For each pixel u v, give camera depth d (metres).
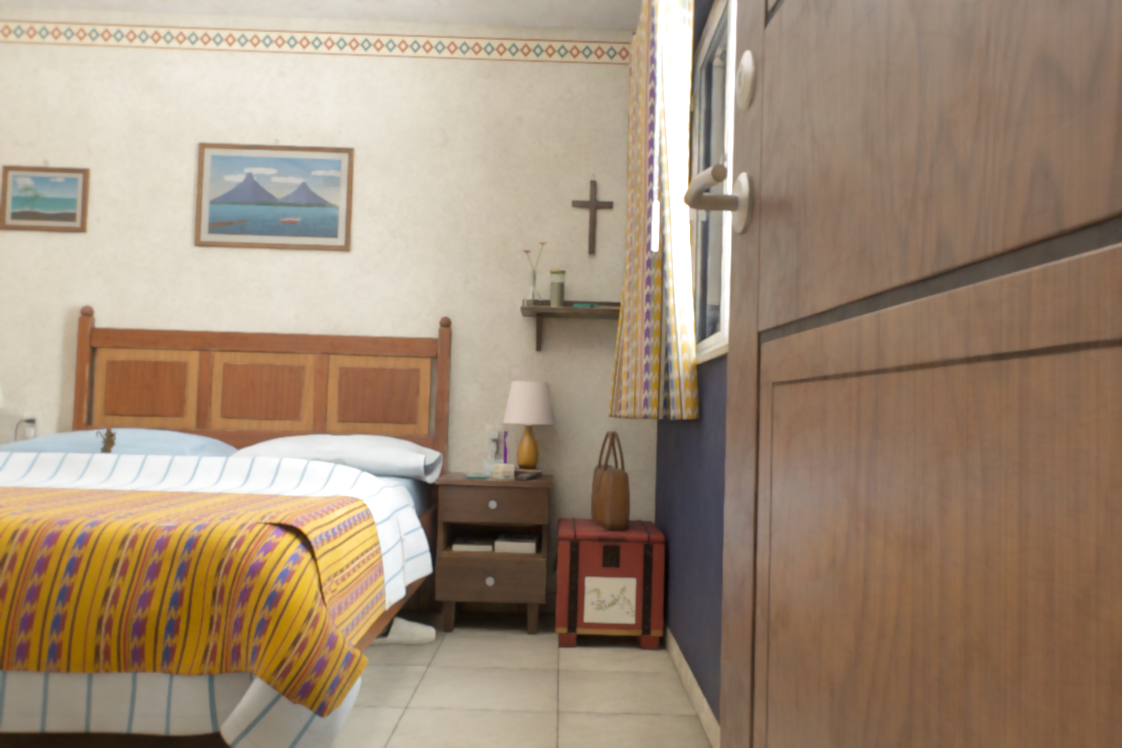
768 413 0.830
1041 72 0.423
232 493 2.274
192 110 3.650
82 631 1.582
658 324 2.559
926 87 0.538
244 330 3.609
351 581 1.938
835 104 0.687
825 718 0.666
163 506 1.940
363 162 3.645
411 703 2.407
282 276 3.620
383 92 3.659
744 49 0.958
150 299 3.612
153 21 3.666
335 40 3.667
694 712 2.404
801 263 0.752
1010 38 0.450
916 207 0.546
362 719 2.271
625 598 3.039
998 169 0.457
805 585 0.717
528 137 3.655
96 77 3.653
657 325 2.559
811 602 0.702
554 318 3.620
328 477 2.495
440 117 3.656
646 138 2.606
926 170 0.534
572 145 3.654
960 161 0.495
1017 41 0.444
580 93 3.665
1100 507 0.372
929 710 0.510
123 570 1.618
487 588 3.163
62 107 3.647
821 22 0.724
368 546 2.145
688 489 2.672
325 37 3.667
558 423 3.600
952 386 0.495
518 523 3.194
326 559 1.778
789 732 0.744
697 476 2.505
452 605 3.202
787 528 0.765
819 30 0.728
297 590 1.585
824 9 0.718
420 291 3.622
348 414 3.544
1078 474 0.386
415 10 3.567
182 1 3.557
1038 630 0.411
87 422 3.550
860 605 0.609
